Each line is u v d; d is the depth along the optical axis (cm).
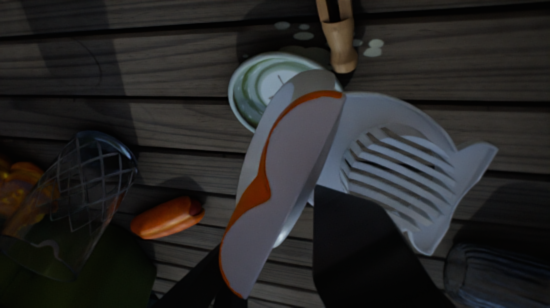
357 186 21.9
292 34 29.1
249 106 33.9
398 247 6.9
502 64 25.9
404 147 21.0
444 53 26.6
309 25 28.3
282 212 12.3
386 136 20.8
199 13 30.2
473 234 39.1
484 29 24.7
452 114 29.8
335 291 7.2
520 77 26.2
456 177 23.1
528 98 27.1
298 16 28.1
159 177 49.1
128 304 63.0
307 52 29.7
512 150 30.5
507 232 37.5
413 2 24.8
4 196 56.1
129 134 44.5
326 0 25.0
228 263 13.0
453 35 25.5
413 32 26.2
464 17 24.7
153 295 263.0
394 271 6.8
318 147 11.6
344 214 9.7
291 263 55.9
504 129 29.4
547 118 27.7
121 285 61.2
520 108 28.0
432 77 28.1
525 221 35.6
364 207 9.3
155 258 69.1
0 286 53.6
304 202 13.3
